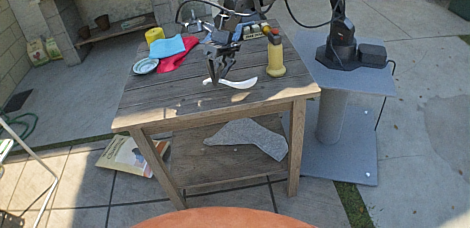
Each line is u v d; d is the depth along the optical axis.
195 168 1.096
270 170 1.049
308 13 2.585
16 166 1.427
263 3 0.604
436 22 2.304
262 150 1.130
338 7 0.837
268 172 1.044
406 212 0.982
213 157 1.131
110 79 2.066
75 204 1.192
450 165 1.103
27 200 1.215
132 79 0.850
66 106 1.867
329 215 1.045
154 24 2.309
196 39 0.986
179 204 1.046
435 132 1.275
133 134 0.746
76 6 2.346
